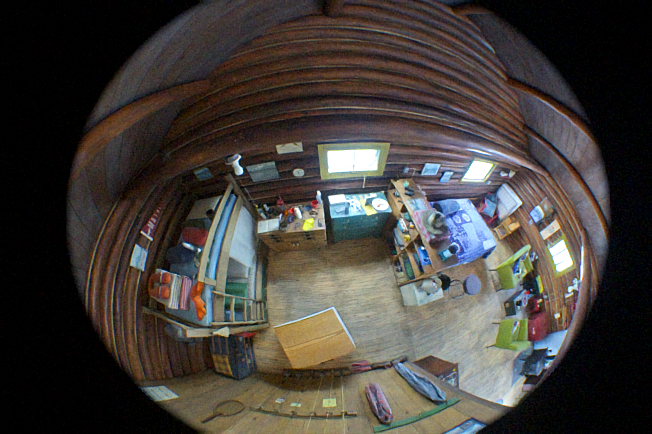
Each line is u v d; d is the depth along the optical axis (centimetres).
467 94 96.2
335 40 60.6
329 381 115.7
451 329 167.5
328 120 66.4
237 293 176.0
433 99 111.4
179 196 147.1
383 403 47.1
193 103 76.3
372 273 249.7
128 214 56.6
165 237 111.0
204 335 64.4
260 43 48.7
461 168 211.8
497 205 280.7
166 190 121.6
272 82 89.0
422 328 179.8
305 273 250.3
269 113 118.3
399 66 82.4
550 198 113.6
